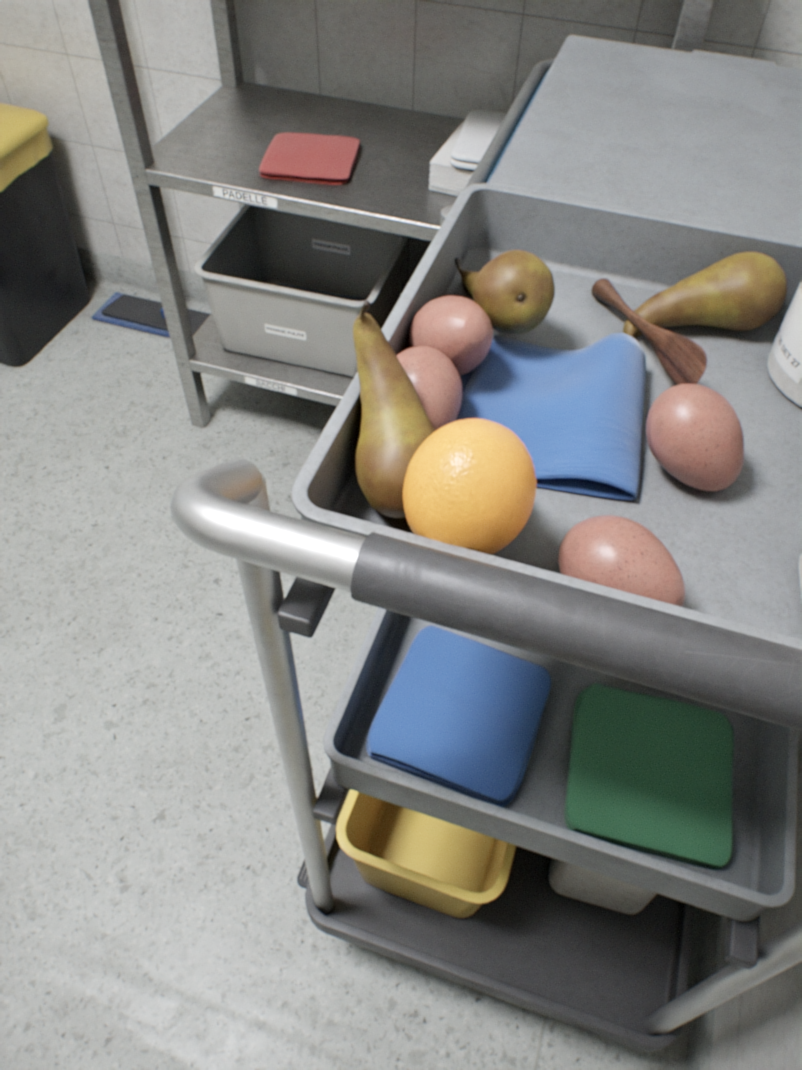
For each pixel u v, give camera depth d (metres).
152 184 1.427
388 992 1.163
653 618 0.318
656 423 0.534
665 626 0.315
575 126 0.821
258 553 0.348
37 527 1.693
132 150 1.387
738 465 0.534
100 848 1.282
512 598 0.323
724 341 0.669
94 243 2.148
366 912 1.086
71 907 1.226
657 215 0.674
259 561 0.351
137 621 1.552
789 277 0.671
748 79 0.904
